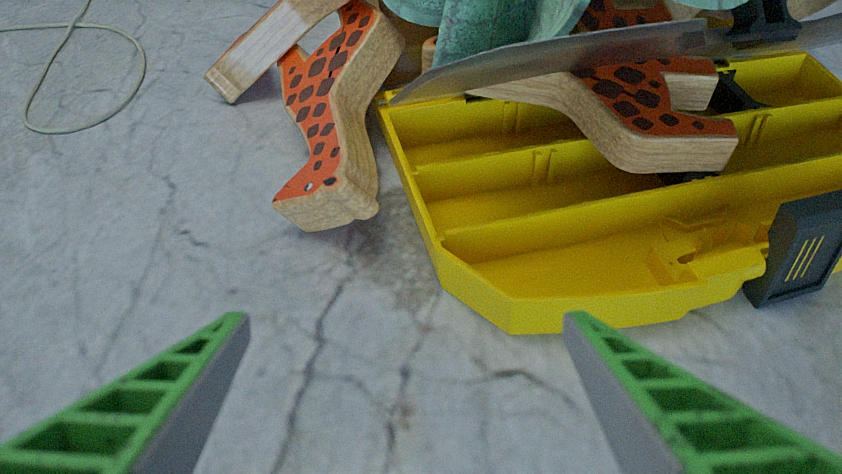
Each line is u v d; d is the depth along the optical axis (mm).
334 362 291
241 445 263
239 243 340
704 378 283
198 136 403
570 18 264
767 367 286
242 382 283
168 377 120
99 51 480
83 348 294
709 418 97
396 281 323
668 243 319
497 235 317
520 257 330
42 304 312
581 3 259
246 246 339
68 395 277
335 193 304
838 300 311
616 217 332
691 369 286
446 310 310
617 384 111
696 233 341
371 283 322
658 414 98
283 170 380
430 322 306
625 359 121
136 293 317
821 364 286
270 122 411
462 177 351
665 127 324
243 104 425
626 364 122
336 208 318
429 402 277
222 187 370
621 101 334
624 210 330
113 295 316
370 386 282
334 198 308
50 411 271
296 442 264
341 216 322
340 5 378
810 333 298
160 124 412
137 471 82
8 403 273
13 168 385
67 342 296
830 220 272
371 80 369
